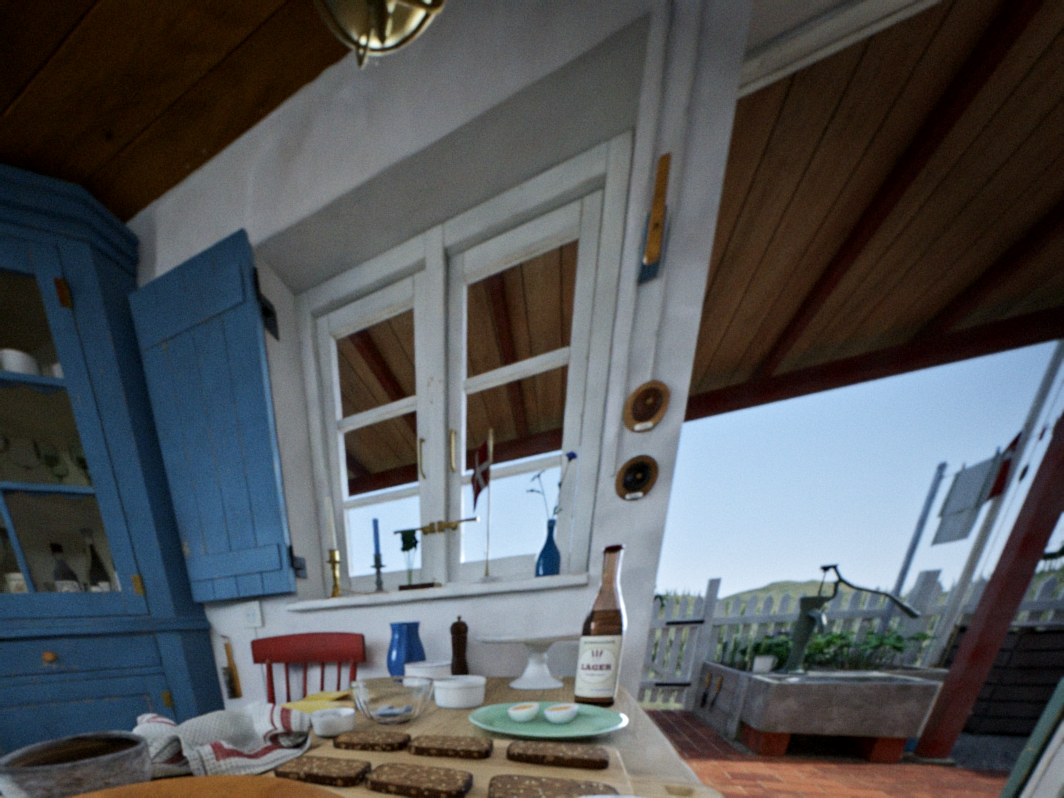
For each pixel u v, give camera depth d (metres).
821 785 1.963
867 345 1.825
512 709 0.519
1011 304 1.623
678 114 0.637
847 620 3.023
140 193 0.985
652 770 0.345
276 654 1.255
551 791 0.254
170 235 1.023
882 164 1.143
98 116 0.838
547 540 0.961
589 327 0.893
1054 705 0.880
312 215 0.887
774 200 1.228
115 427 1.104
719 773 2.176
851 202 1.238
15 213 0.922
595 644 0.563
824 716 2.202
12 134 0.859
